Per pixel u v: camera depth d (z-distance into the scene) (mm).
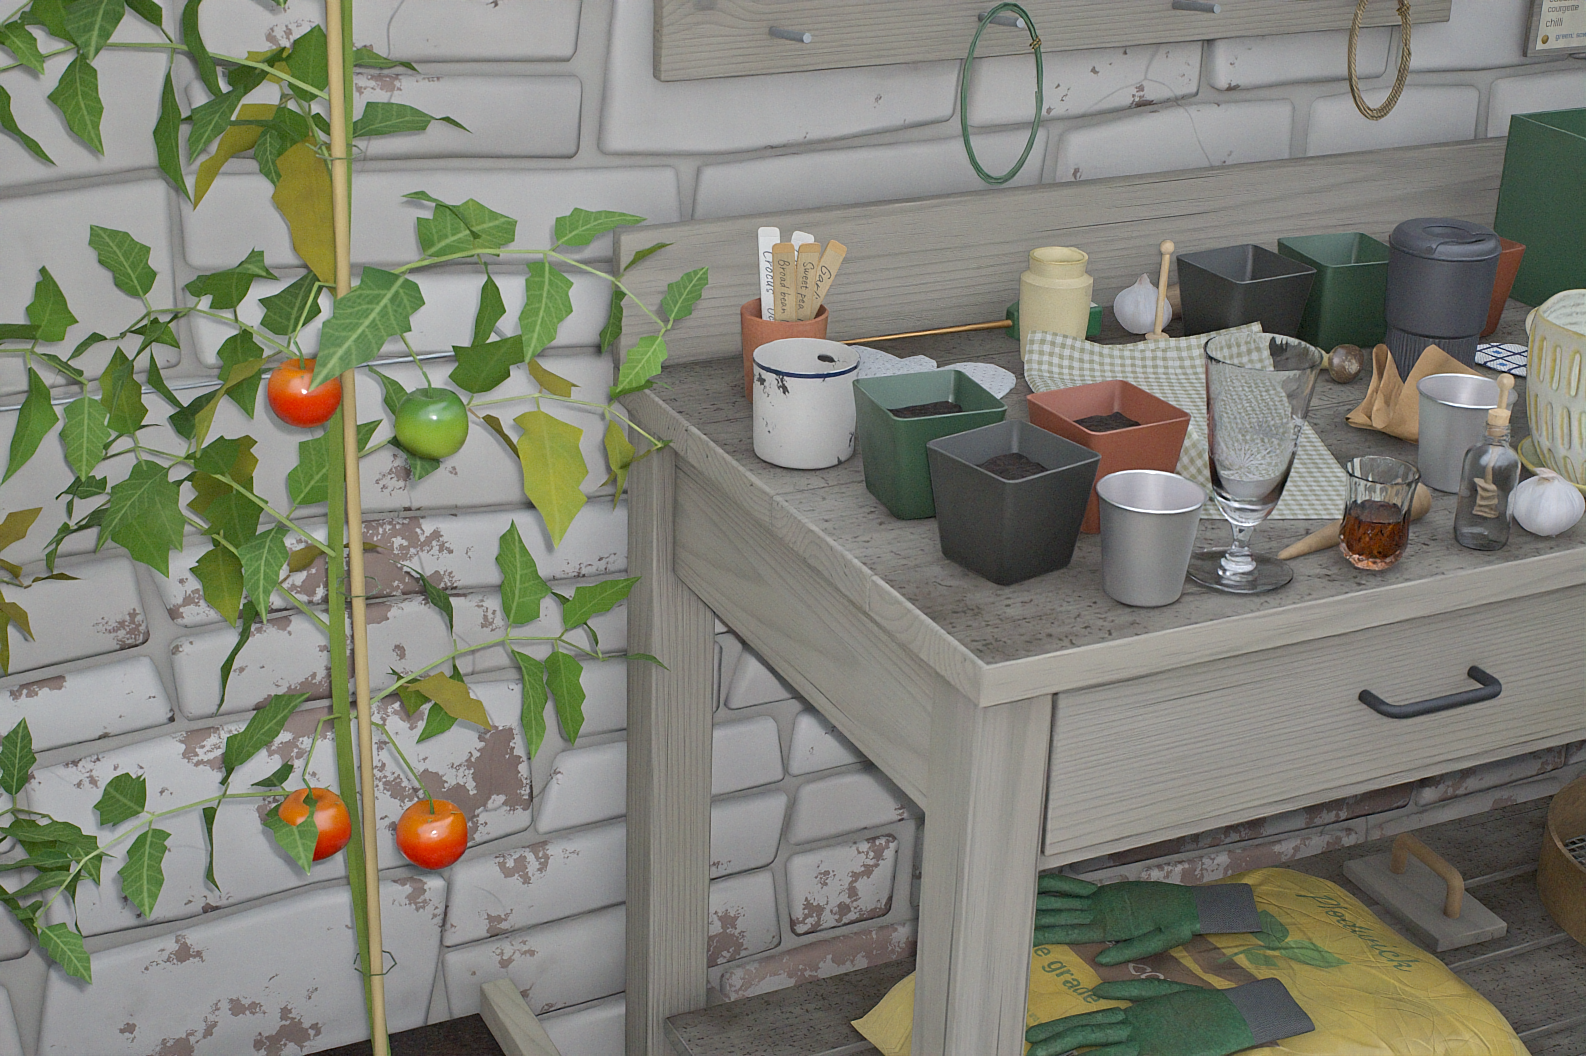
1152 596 1635
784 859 2382
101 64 1796
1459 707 1792
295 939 2150
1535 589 1753
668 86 2008
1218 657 1638
